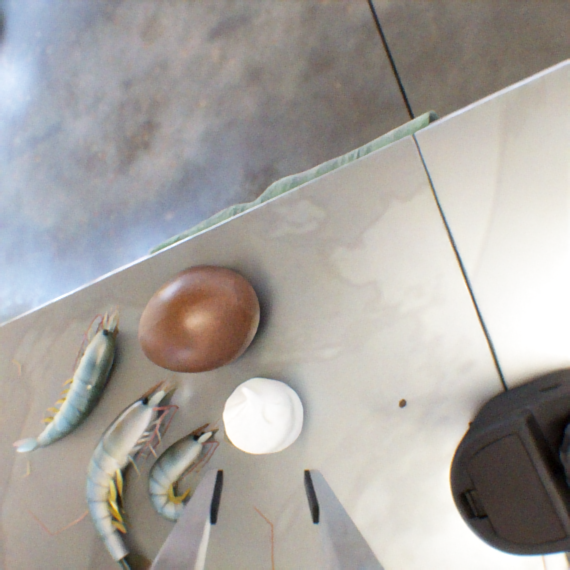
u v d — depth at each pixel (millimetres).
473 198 276
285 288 318
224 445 327
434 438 274
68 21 1656
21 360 410
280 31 1323
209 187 1375
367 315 295
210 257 343
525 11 1078
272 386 284
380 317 292
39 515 388
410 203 290
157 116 1470
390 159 297
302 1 1303
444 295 278
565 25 1044
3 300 1677
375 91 1202
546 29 1058
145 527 347
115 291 375
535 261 261
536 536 163
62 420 369
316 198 314
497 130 274
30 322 409
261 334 322
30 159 1678
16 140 1714
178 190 1417
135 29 1532
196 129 1409
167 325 281
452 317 275
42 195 1641
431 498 272
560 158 260
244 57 1362
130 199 1486
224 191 1354
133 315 366
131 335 365
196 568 127
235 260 335
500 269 267
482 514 174
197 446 323
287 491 307
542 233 261
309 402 305
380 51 1205
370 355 292
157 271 360
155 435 350
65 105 1630
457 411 271
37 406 398
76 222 1569
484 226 272
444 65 1140
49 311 401
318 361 305
